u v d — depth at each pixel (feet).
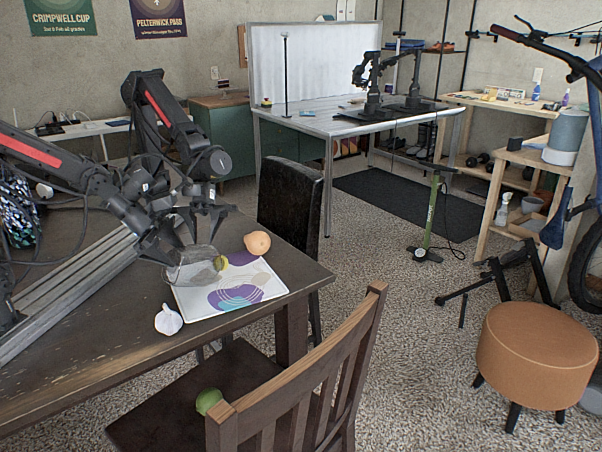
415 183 13.574
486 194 12.533
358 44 13.041
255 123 11.734
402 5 14.559
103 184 2.734
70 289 3.155
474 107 13.486
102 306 3.145
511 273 8.827
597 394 5.542
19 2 9.349
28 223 3.855
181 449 3.121
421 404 5.868
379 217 11.342
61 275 3.291
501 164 7.911
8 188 2.498
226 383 3.683
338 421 2.907
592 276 8.232
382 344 6.954
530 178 11.649
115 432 3.240
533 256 7.408
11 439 5.416
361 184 13.532
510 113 12.579
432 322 7.441
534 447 5.257
